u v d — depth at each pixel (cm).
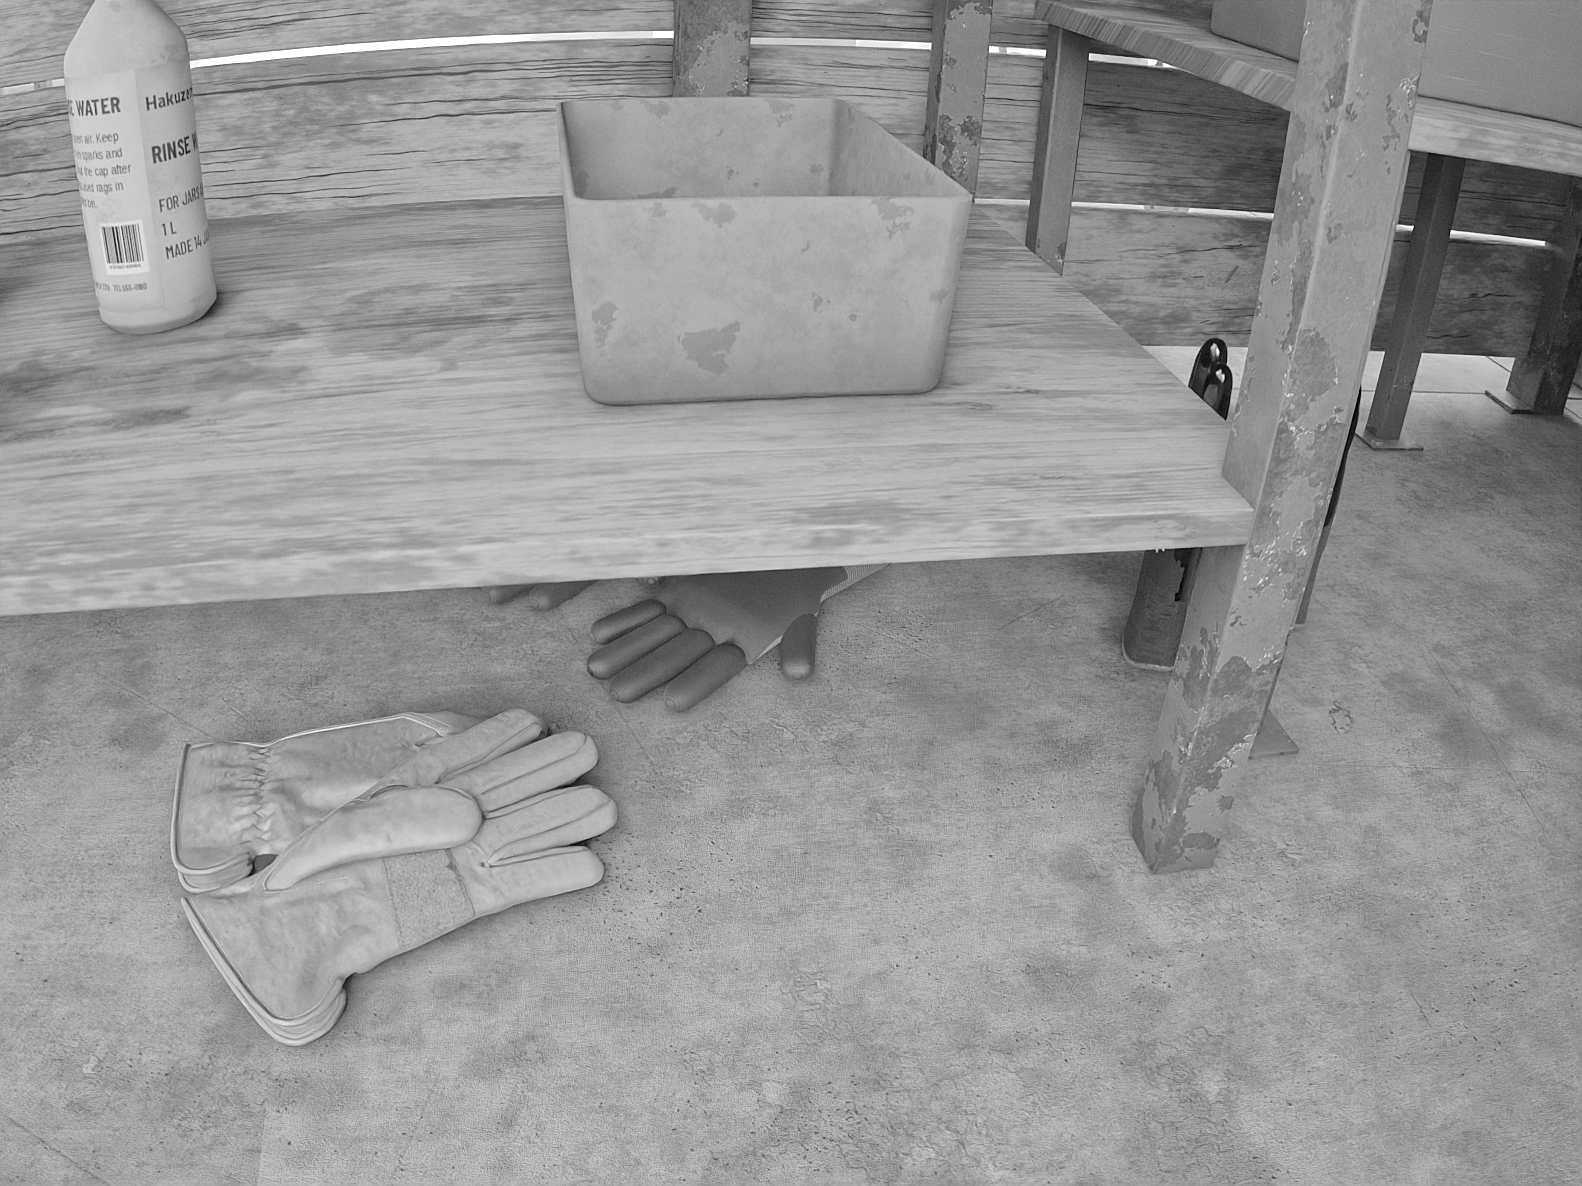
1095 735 79.4
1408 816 72.7
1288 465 54.2
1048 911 65.9
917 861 69.1
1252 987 61.1
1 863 63.8
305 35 95.0
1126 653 86.6
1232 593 58.1
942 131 98.3
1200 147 114.2
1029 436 61.0
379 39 96.6
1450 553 102.9
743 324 60.3
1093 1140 53.2
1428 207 109.6
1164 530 55.2
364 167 102.5
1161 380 68.7
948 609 91.7
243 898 61.0
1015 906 66.2
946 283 61.0
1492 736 79.9
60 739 73.9
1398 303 116.8
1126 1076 56.4
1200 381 75.5
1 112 92.1
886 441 59.7
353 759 70.1
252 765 69.4
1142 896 66.9
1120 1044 58.1
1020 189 114.0
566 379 65.0
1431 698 83.8
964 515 53.6
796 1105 54.8
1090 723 80.4
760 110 82.3
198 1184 48.2
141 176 65.1
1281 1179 50.8
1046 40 106.1
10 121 92.8
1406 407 121.1
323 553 49.0
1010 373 68.1
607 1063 56.4
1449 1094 54.3
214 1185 48.3
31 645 82.7
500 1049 56.7
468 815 63.7
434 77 99.4
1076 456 59.2
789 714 80.3
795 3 101.1
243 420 59.9
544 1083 55.1
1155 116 111.8
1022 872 68.5
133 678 80.1
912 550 53.5
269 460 56.1
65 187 97.3
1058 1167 52.0
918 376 63.8
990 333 73.6
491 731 70.5
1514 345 132.9
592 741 71.4
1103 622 91.0
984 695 82.7
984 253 88.7
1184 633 63.3
